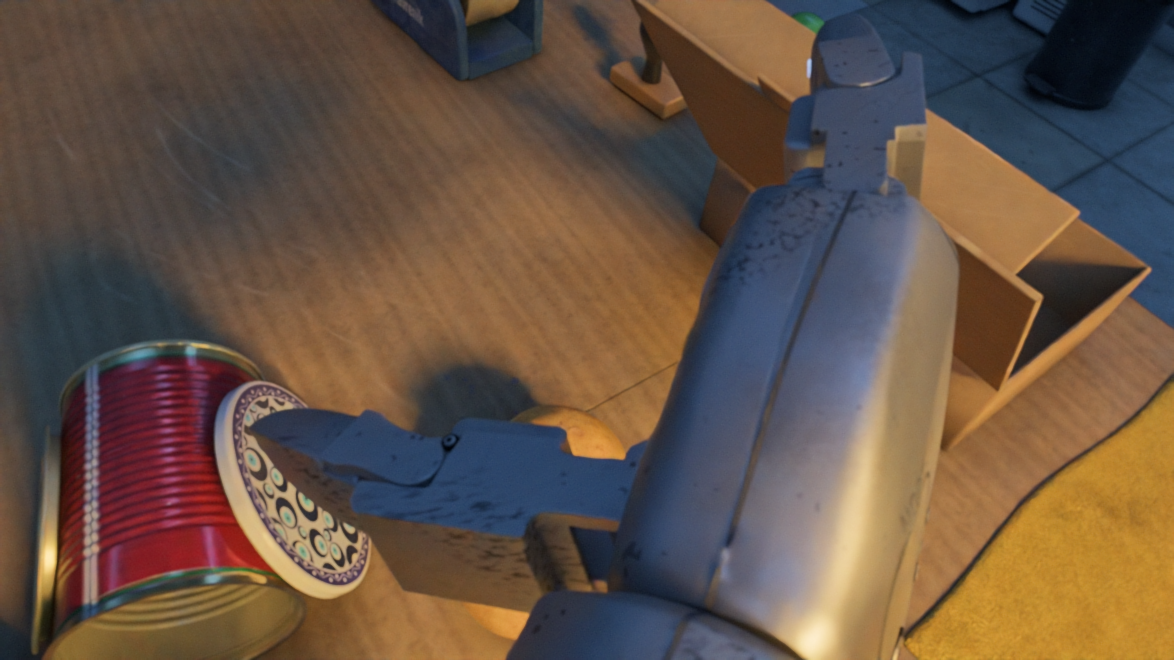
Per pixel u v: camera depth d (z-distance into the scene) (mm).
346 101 578
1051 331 486
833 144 147
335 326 447
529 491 133
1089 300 473
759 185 436
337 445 151
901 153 152
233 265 469
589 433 336
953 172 265
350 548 341
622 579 107
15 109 542
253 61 600
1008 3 2659
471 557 136
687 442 110
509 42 616
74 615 264
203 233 483
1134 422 448
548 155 558
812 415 104
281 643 327
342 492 151
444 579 144
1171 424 450
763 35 309
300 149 540
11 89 556
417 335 447
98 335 429
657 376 443
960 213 260
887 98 157
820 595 96
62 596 273
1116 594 381
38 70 572
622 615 93
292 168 527
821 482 100
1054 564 388
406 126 565
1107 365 476
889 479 102
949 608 370
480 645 343
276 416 167
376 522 137
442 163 543
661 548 104
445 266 483
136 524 278
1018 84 2338
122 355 324
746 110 333
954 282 128
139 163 518
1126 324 499
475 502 134
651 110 593
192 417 312
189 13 634
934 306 118
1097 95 2239
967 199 261
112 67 581
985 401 387
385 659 336
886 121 150
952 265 128
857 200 127
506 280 479
